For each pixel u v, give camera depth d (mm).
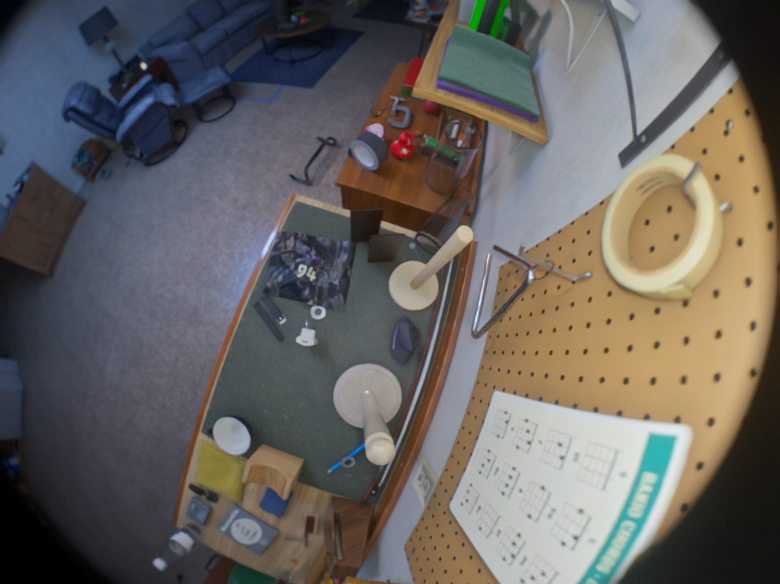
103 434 1020
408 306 616
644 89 126
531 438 140
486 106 369
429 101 826
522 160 462
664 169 86
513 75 376
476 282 555
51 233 1353
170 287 1483
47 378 1070
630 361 108
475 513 139
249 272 1539
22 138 857
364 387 538
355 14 3028
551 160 340
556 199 310
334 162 1845
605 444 76
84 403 1081
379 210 535
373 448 235
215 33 2098
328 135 1948
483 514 130
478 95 370
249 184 1773
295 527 409
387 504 401
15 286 1338
